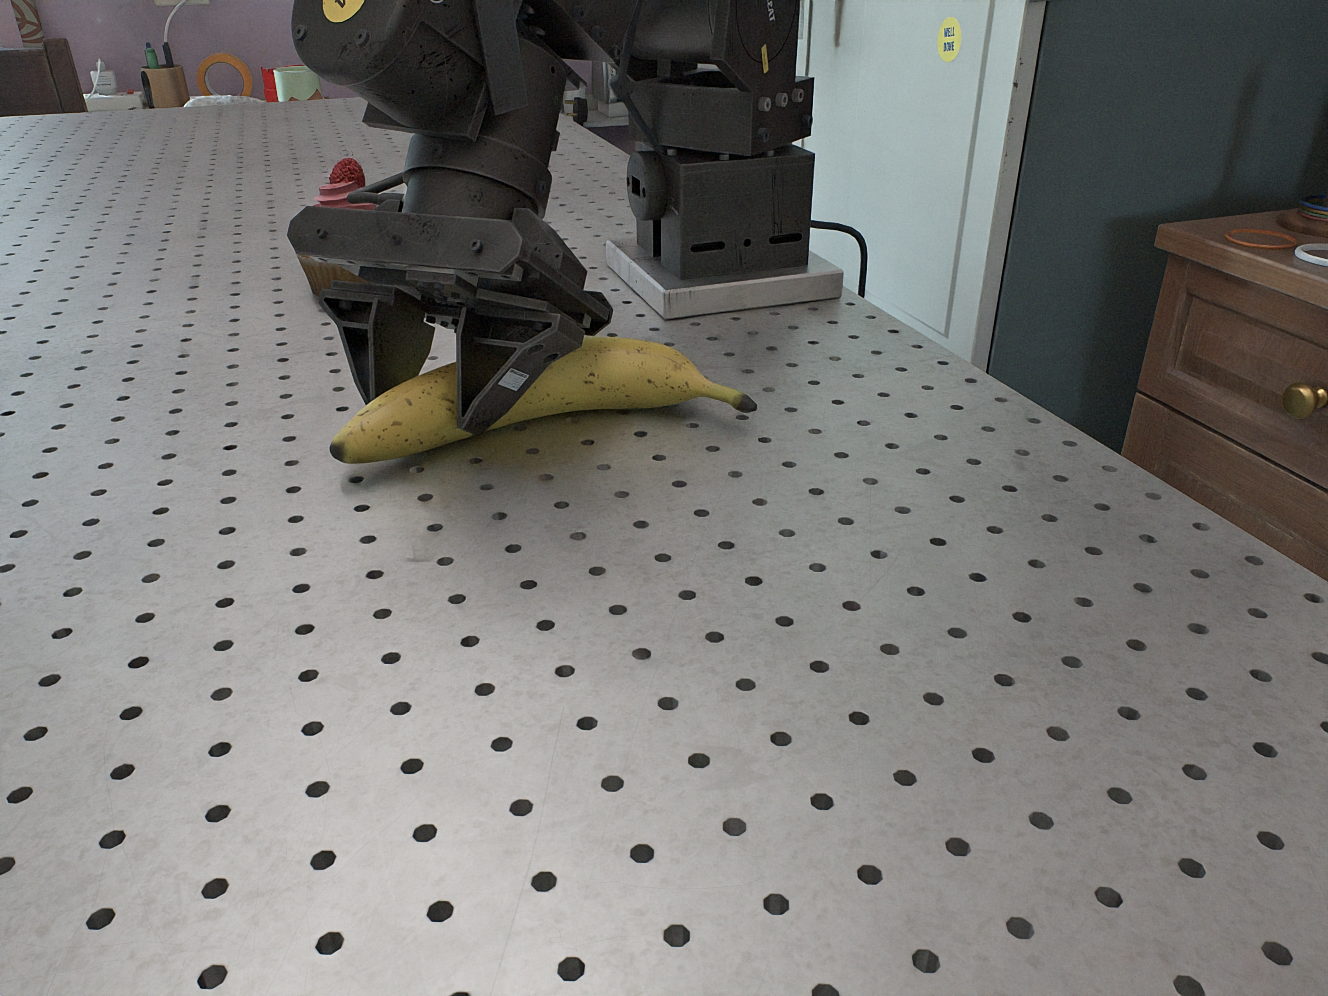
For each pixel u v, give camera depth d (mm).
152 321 594
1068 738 288
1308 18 1134
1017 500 406
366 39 363
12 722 296
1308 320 960
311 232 420
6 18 2191
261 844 257
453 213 418
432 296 449
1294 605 343
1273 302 992
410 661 320
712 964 226
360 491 415
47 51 1601
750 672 314
